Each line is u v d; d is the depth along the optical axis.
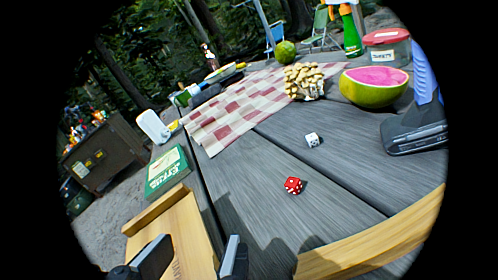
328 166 0.221
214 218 0.247
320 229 0.165
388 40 0.291
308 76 0.356
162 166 0.421
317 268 0.124
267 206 0.215
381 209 0.159
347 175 0.198
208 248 0.150
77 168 2.342
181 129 0.663
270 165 0.272
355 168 0.200
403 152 0.176
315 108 0.344
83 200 2.625
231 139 0.401
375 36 0.336
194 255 0.150
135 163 3.211
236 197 0.251
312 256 0.131
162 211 0.218
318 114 0.323
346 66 0.441
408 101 0.239
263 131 0.367
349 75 0.260
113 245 1.520
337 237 0.152
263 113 0.435
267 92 0.508
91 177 2.489
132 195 2.184
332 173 0.211
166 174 0.375
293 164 0.252
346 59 0.481
